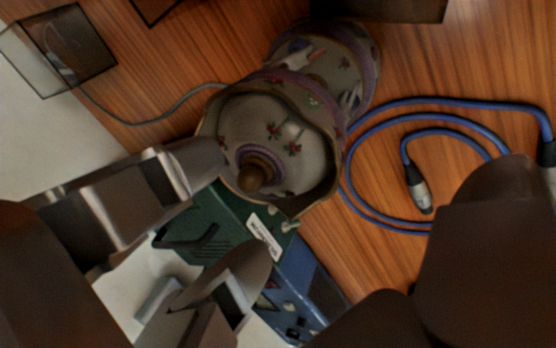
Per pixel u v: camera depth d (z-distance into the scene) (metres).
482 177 0.055
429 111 0.274
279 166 0.158
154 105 0.417
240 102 0.158
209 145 0.127
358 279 0.522
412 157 0.313
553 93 0.228
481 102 0.248
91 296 0.053
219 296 0.127
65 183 0.072
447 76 0.248
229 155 0.172
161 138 0.464
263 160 0.159
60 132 0.472
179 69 0.355
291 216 0.192
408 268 0.445
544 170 0.253
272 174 0.165
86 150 0.497
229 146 0.167
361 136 0.314
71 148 0.481
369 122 0.305
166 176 0.109
